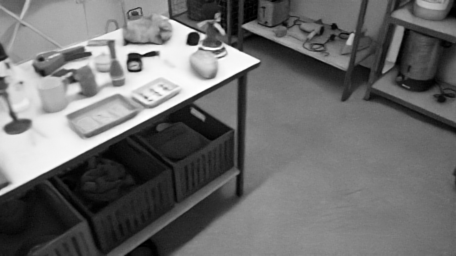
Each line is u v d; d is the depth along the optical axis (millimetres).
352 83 3021
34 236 1684
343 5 3137
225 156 2030
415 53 2572
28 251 1595
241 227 1984
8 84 1222
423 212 2059
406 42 2649
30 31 2985
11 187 1101
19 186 1108
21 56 3019
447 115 2507
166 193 1738
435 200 2122
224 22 3442
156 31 1746
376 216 2039
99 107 1383
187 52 1708
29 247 1603
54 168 1164
